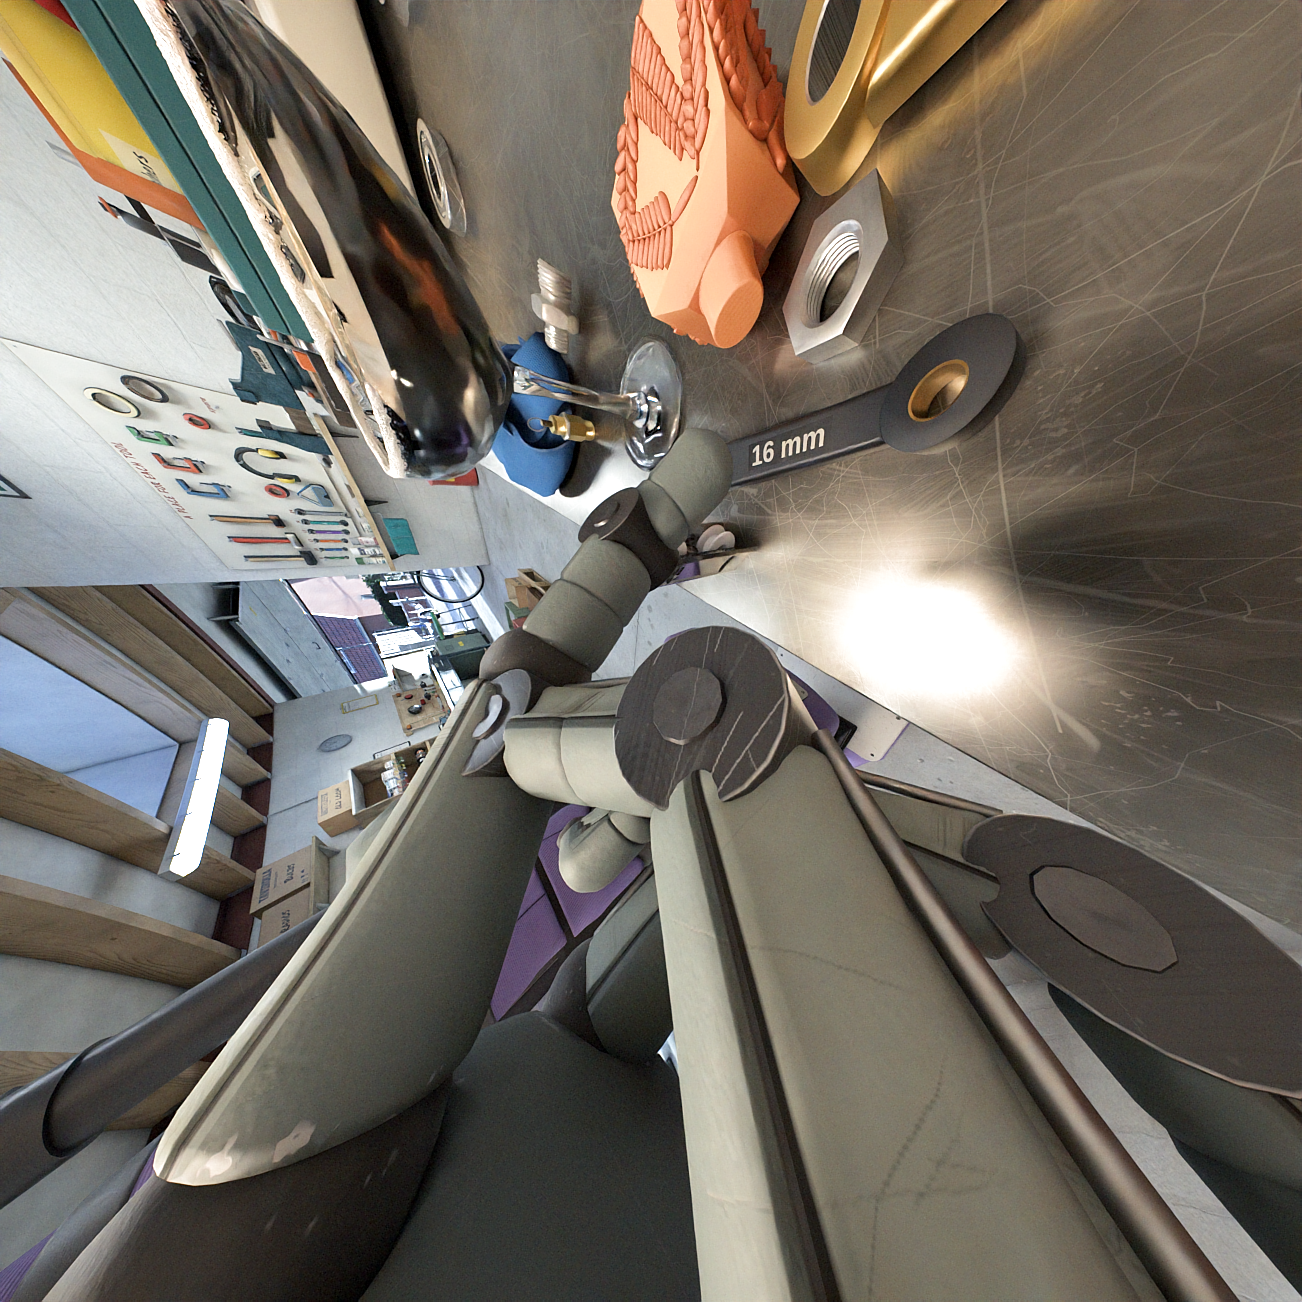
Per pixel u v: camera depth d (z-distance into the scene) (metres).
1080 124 0.099
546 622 0.055
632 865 0.312
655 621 1.697
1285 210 0.088
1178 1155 0.627
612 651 2.190
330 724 4.439
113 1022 2.318
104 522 2.518
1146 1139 0.656
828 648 0.176
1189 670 0.105
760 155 0.120
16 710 2.809
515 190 0.259
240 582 5.437
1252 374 0.091
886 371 0.129
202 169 0.521
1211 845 0.114
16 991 2.056
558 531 2.246
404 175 0.342
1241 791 0.108
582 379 0.265
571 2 0.191
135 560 2.634
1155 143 0.094
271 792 3.741
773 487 0.172
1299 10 0.086
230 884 3.031
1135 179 0.095
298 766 3.974
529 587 2.584
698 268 0.133
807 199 0.136
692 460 0.063
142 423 2.405
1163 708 0.110
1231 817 0.110
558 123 0.215
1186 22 0.092
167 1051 0.308
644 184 0.132
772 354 0.156
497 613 4.501
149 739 3.182
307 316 0.157
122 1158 2.275
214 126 0.131
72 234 2.160
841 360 0.138
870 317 0.127
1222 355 0.092
